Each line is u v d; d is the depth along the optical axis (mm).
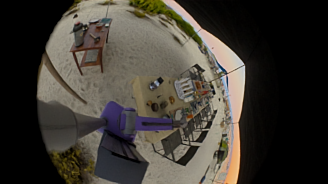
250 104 739
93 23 520
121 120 378
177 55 3374
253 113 536
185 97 1272
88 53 811
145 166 230
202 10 750
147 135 871
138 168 211
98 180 445
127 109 431
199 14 1022
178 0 854
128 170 185
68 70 618
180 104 1216
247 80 1084
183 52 4130
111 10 1585
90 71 1018
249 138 470
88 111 879
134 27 2157
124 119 390
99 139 871
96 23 565
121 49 1594
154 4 3380
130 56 1717
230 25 515
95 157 680
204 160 2614
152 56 2218
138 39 2076
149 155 1318
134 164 210
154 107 841
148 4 3042
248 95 933
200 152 2490
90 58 842
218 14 498
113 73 1351
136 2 2613
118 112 527
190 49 5787
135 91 962
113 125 473
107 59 1310
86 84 934
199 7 700
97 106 1016
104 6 1275
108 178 121
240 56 1363
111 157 172
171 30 4712
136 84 921
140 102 888
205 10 667
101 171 120
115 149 204
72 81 705
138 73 1737
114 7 1752
